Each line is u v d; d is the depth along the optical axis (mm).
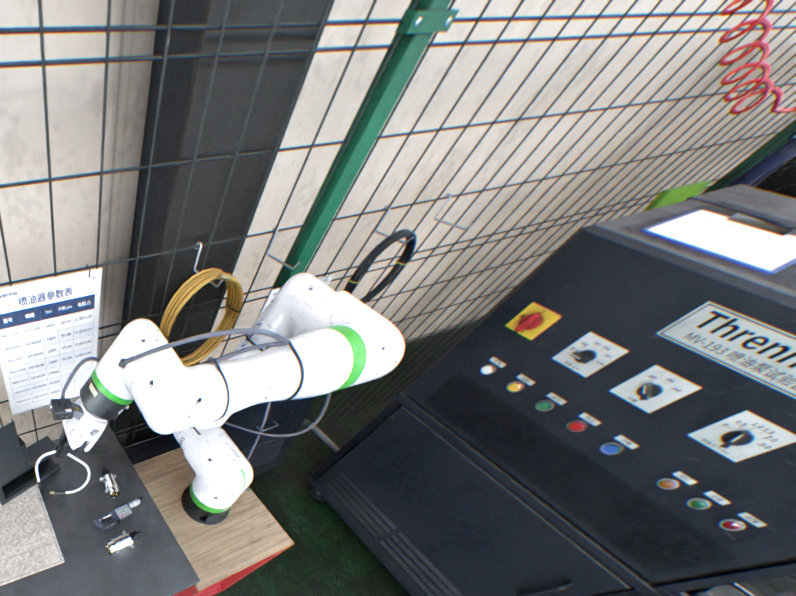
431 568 1414
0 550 874
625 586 958
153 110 889
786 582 883
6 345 776
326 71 996
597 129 1626
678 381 791
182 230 816
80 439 741
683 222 839
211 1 533
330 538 1779
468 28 1054
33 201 969
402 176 1402
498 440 1106
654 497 870
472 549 1265
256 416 1567
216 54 520
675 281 758
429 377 1222
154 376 551
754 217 832
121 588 830
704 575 842
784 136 1444
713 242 779
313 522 1828
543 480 1041
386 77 643
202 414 552
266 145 736
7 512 934
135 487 988
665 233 802
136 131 936
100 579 841
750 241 785
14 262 1080
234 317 873
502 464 1115
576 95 1418
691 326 757
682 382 787
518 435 1061
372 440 1477
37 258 1097
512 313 994
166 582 839
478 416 1133
